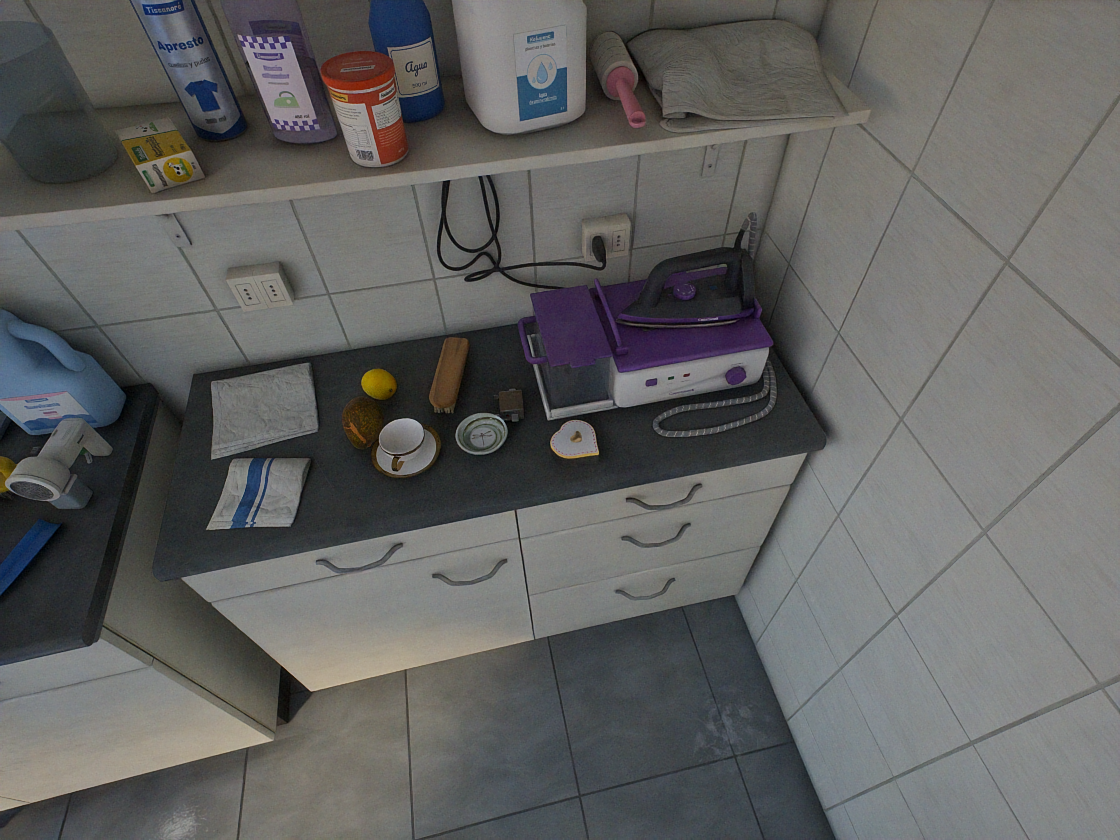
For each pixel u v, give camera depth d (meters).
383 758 1.653
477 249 1.184
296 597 1.243
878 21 0.903
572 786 1.605
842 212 1.053
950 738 1.033
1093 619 0.740
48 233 1.020
